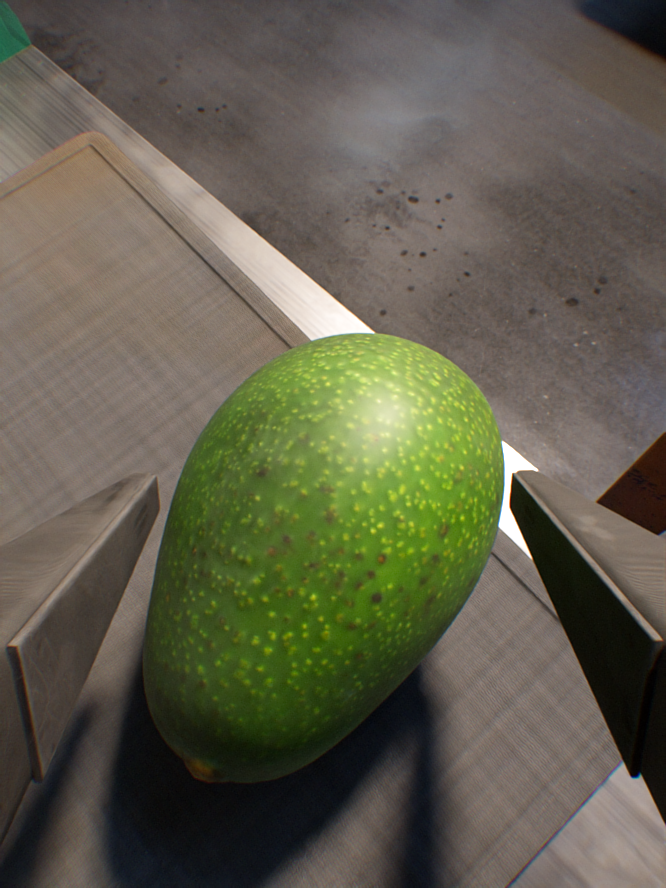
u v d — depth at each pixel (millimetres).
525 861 157
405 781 164
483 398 147
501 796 162
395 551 122
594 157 1417
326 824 161
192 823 162
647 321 1260
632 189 1381
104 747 169
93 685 175
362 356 137
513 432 1181
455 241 1343
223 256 227
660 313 1266
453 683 173
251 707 123
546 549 120
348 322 219
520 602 180
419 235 1351
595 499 1130
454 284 1304
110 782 166
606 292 1287
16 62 270
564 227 1349
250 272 228
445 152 1434
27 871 159
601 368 1225
